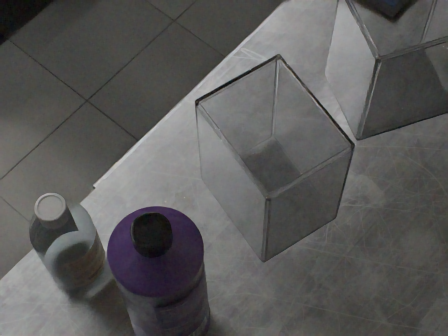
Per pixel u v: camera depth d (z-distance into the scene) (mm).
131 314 823
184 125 1036
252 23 2192
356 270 952
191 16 2205
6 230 1953
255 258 960
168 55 2154
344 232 972
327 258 959
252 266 956
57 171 2017
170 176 1007
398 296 938
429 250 961
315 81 1061
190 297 771
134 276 724
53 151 2040
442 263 954
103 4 2226
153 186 1001
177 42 2171
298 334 922
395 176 1002
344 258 959
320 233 972
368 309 933
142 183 1003
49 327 930
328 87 1057
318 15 1104
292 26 1097
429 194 991
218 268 956
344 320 928
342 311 932
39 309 939
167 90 2109
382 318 928
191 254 733
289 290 943
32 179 2008
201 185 1001
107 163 2024
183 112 1044
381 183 998
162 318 789
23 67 2145
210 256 962
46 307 939
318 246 965
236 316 931
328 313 931
